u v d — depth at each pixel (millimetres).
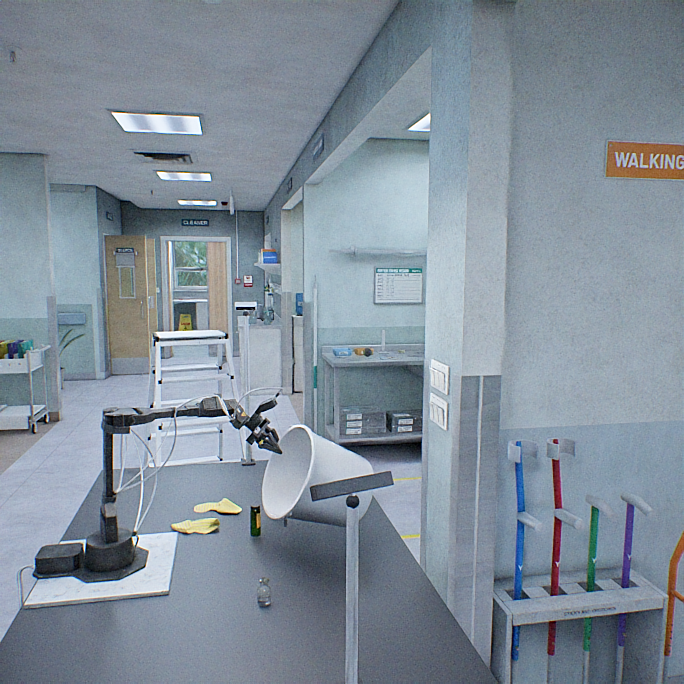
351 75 3029
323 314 5139
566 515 1829
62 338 7746
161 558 1728
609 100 1859
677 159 1925
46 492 4211
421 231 5212
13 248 5865
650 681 1964
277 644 1358
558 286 1907
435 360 1865
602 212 1903
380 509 2117
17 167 5780
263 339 7343
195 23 2387
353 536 1148
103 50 2690
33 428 5636
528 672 2071
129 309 8660
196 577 1649
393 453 5129
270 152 5071
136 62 2847
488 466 1717
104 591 1551
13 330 5959
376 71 2529
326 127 3810
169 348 10409
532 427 1953
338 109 3394
